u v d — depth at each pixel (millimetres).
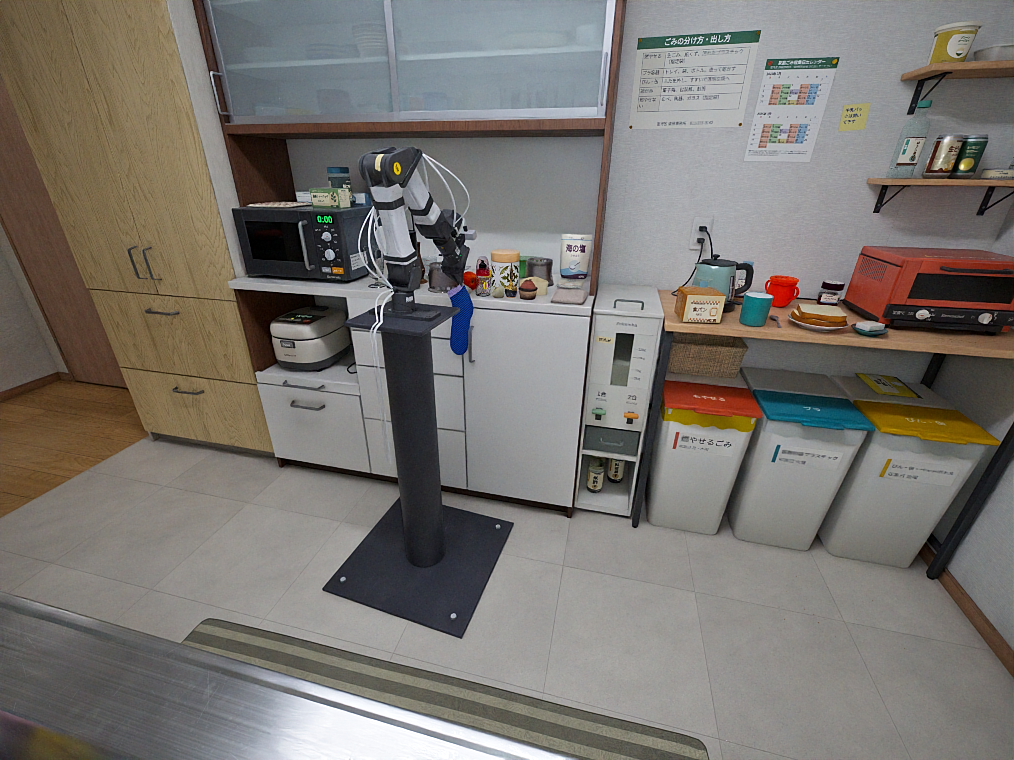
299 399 1899
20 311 2758
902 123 1437
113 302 1966
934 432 1381
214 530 1764
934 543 1568
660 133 1606
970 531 1470
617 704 1198
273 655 1308
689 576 1578
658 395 1530
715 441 1569
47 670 439
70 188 1764
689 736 1129
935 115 1410
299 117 1574
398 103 1459
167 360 2035
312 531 1762
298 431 1980
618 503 1847
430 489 1459
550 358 1539
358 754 377
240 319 1834
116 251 1841
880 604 1481
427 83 1702
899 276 1309
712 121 1554
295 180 1991
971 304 1292
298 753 378
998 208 1467
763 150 1553
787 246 1658
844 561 1643
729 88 1505
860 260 1504
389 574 1563
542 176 1739
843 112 1459
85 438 2354
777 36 1422
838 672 1279
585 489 1927
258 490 1984
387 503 1912
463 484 1875
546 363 1550
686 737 1126
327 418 1905
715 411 1501
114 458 2195
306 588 1523
